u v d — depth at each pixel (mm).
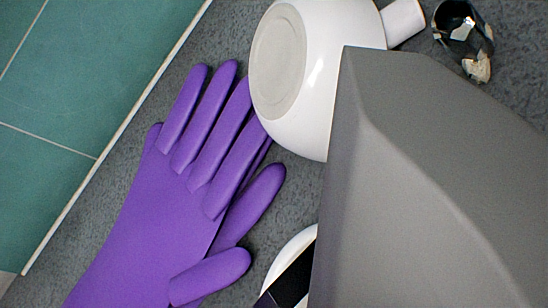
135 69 553
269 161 469
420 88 76
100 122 568
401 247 62
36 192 580
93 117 561
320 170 439
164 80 563
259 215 458
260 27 413
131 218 521
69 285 584
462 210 53
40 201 589
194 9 546
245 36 512
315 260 108
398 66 82
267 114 401
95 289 530
